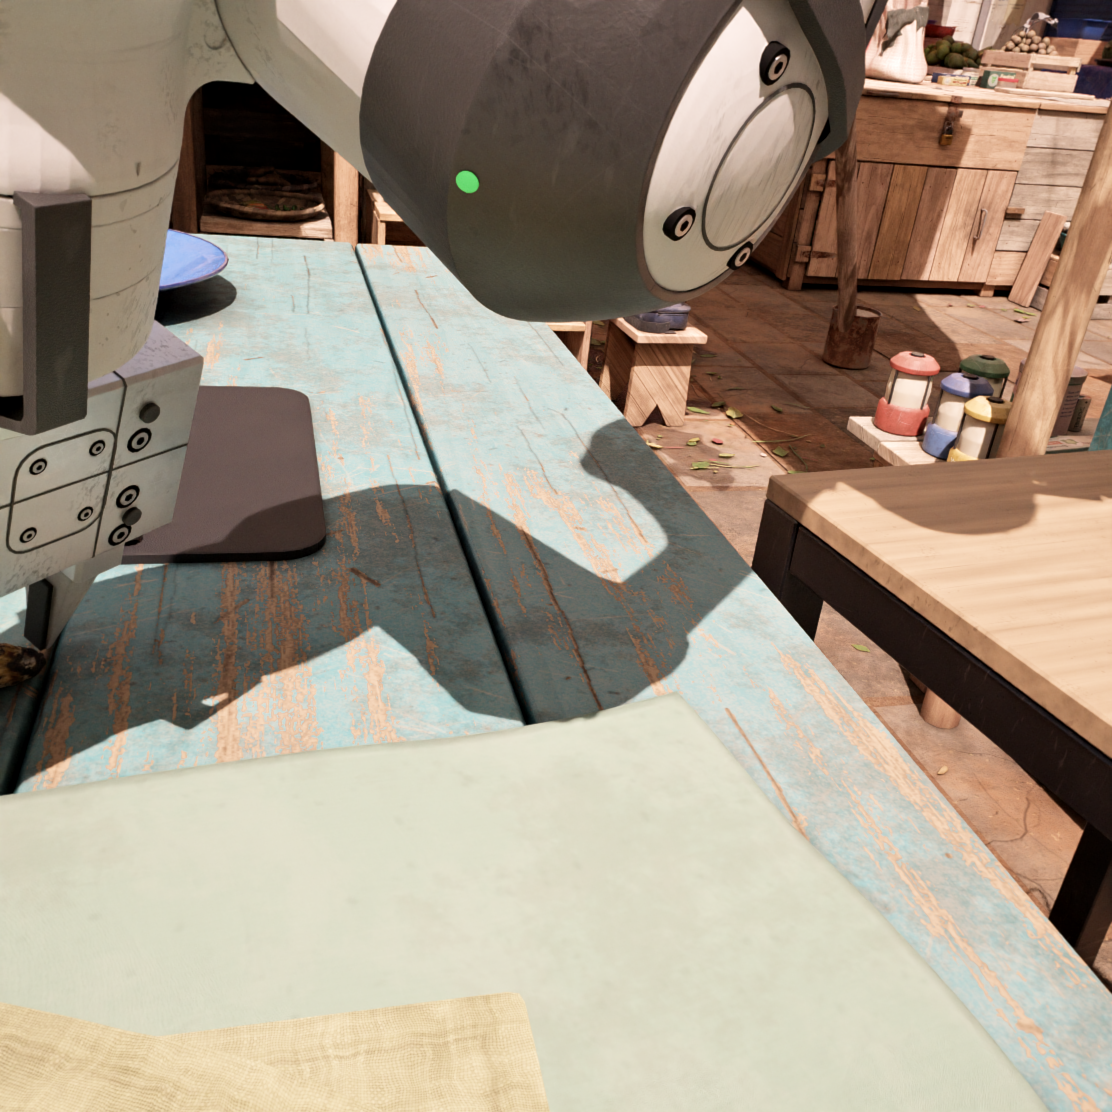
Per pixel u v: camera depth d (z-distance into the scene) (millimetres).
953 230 4418
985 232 4458
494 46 176
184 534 446
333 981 258
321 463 536
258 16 220
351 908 279
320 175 3032
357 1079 235
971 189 4354
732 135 191
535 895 289
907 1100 245
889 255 4399
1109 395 1408
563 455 579
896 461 1700
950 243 4442
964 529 631
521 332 788
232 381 630
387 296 842
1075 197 4481
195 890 279
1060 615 545
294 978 258
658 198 192
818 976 273
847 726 377
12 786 318
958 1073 252
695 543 497
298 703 356
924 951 287
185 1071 229
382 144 206
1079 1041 267
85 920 268
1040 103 4253
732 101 187
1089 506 683
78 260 212
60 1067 230
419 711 359
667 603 443
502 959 269
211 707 350
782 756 357
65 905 271
